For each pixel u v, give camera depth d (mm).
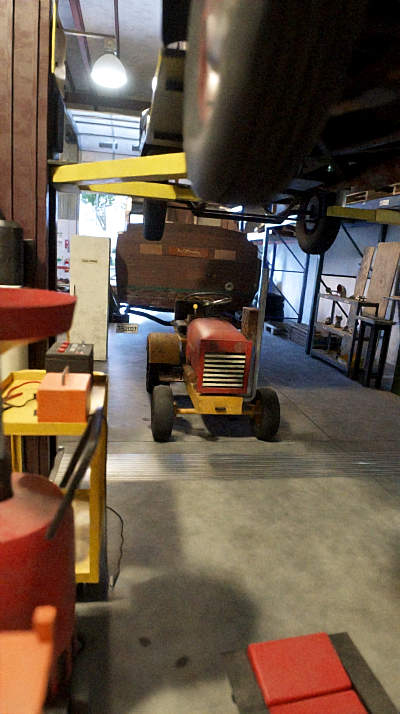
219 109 605
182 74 1331
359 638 1612
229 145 624
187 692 1358
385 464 3125
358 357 5395
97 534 1583
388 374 5924
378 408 4417
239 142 614
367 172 2089
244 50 521
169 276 5945
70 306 980
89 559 1604
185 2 1163
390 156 1921
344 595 1832
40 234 2216
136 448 3099
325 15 485
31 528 1035
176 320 4376
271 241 11673
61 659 1160
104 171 1972
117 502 2409
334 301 6566
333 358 6113
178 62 1247
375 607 1772
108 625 1593
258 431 3344
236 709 1313
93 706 1286
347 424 3897
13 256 2036
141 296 5959
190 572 1910
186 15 1180
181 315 4374
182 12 1174
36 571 1023
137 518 2277
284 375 5444
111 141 13336
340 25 498
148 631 1582
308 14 481
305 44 502
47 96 2066
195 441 3297
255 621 1665
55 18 1989
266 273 3047
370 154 2390
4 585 979
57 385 1507
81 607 1666
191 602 1738
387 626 1675
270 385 4954
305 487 2731
